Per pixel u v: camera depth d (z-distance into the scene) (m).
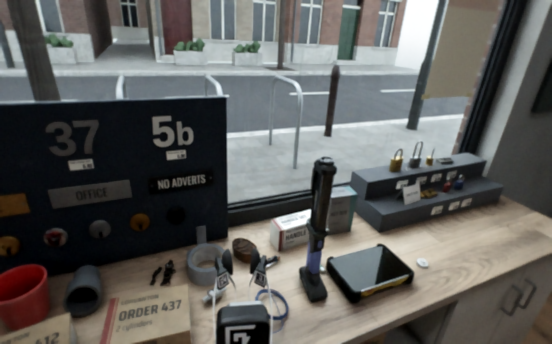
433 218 1.136
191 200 0.854
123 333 0.572
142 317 0.605
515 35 1.229
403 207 1.055
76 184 0.713
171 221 0.846
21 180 0.663
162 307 0.629
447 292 0.809
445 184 1.164
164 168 0.785
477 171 1.316
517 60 1.232
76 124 0.662
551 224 1.147
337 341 0.662
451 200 1.138
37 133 0.641
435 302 0.775
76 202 0.725
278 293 0.772
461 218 1.148
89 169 0.712
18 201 0.673
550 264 1.073
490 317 1.031
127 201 0.779
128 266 0.825
